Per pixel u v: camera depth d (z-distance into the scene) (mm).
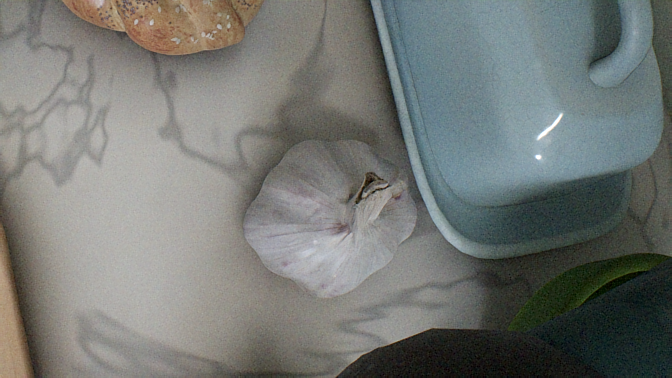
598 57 248
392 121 302
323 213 238
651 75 250
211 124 287
